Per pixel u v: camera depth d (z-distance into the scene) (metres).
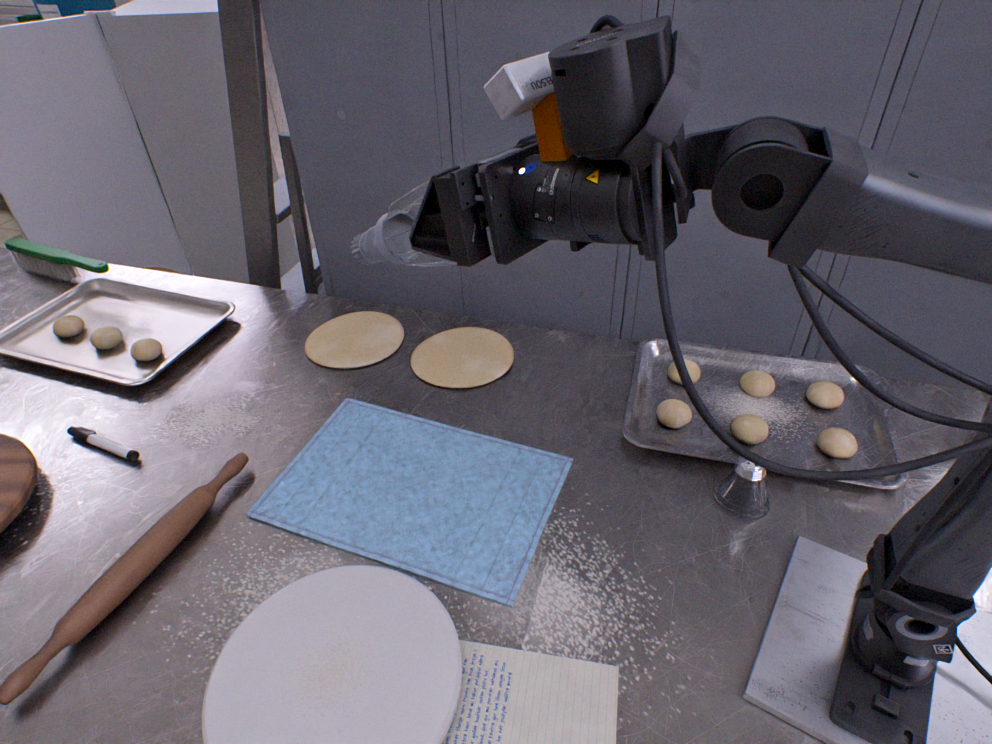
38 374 1.090
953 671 0.639
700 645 0.681
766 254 0.996
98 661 0.690
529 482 0.859
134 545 0.761
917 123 0.835
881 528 0.789
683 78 0.371
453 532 0.800
